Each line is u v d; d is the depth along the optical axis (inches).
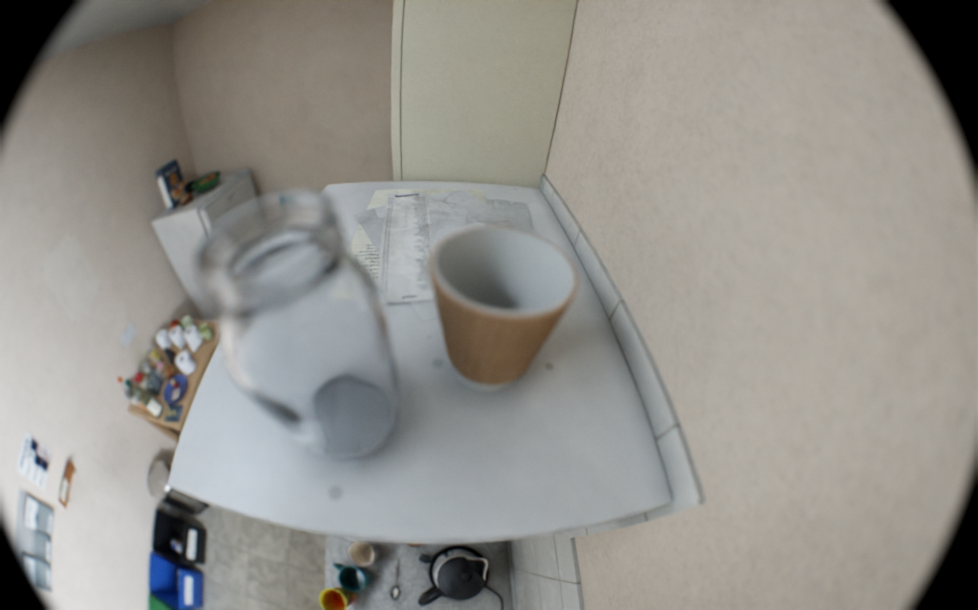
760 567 3.61
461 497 7.64
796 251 4.20
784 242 4.53
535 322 6.83
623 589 9.19
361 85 51.29
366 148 63.60
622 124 11.09
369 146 63.33
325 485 7.27
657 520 8.54
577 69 14.46
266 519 6.12
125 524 22.80
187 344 50.08
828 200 3.01
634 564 9.07
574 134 16.46
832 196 2.87
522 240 9.26
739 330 6.23
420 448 8.53
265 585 40.23
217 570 37.77
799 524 3.06
